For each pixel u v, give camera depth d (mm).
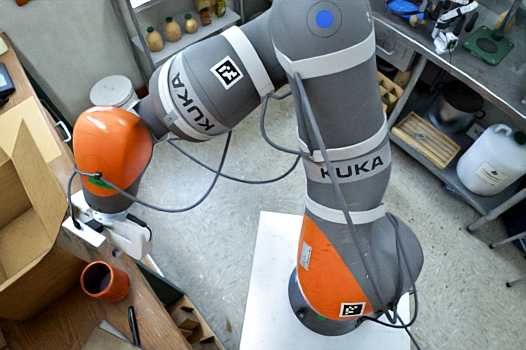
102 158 477
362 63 346
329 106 377
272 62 454
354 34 326
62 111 1943
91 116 464
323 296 503
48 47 1611
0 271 779
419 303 1579
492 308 1545
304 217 533
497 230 1760
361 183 439
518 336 1464
